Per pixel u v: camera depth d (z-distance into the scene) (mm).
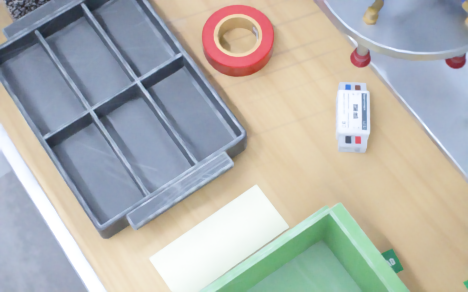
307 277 710
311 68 794
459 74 778
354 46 795
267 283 709
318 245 720
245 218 738
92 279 768
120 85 786
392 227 735
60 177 757
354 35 635
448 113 763
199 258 726
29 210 1697
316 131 770
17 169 810
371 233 733
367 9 624
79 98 762
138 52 799
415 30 631
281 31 810
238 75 788
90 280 768
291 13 817
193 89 784
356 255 660
